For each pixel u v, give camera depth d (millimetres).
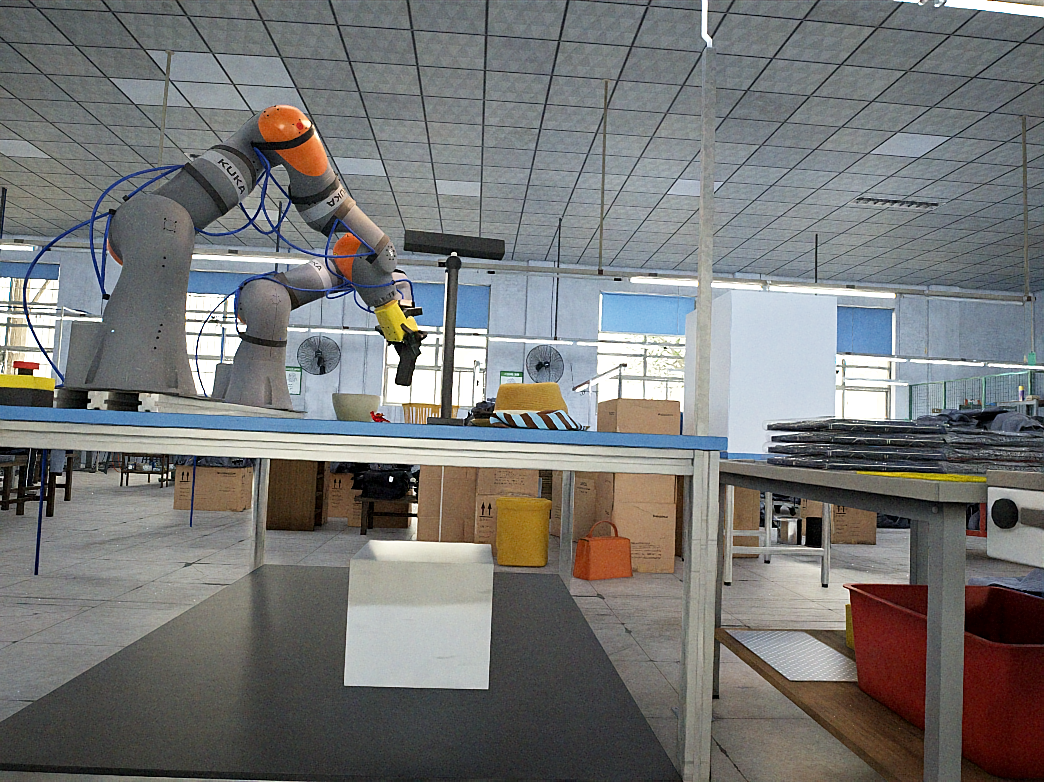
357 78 6948
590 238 12170
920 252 12075
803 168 8707
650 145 8249
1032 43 5786
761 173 8934
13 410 1180
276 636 1972
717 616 2342
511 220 11348
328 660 1787
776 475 1772
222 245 13547
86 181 10210
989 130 7409
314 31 6138
